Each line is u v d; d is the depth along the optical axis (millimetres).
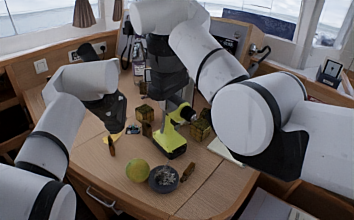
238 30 703
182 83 454
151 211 423
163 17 294
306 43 750
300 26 728
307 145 139
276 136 147
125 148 602
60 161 199
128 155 577
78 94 322
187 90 641
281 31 1112
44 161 177
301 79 661
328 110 142
